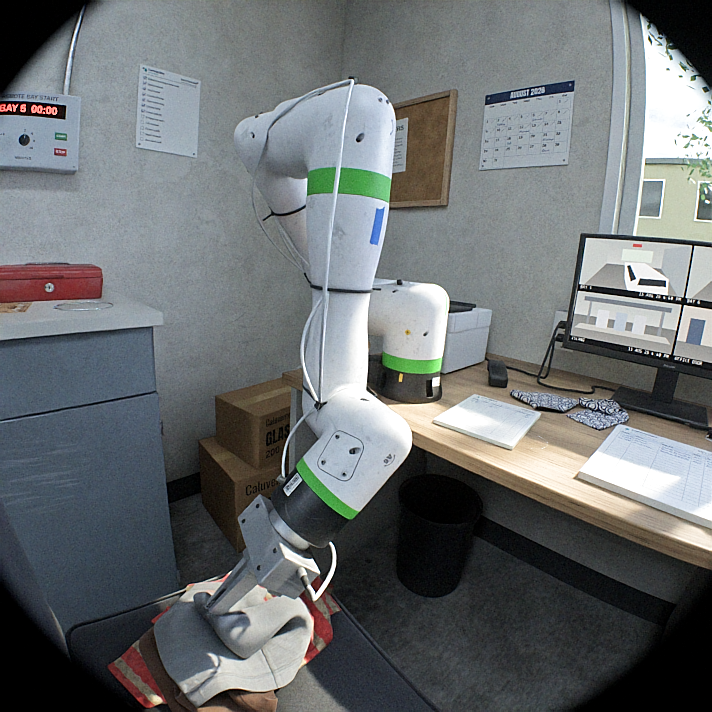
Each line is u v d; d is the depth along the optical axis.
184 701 0.386
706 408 0.860
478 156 1.264
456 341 1.013
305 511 0.443
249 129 0.585
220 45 1.250
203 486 1.454
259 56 1.366
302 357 0.533
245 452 1.306
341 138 0.397
